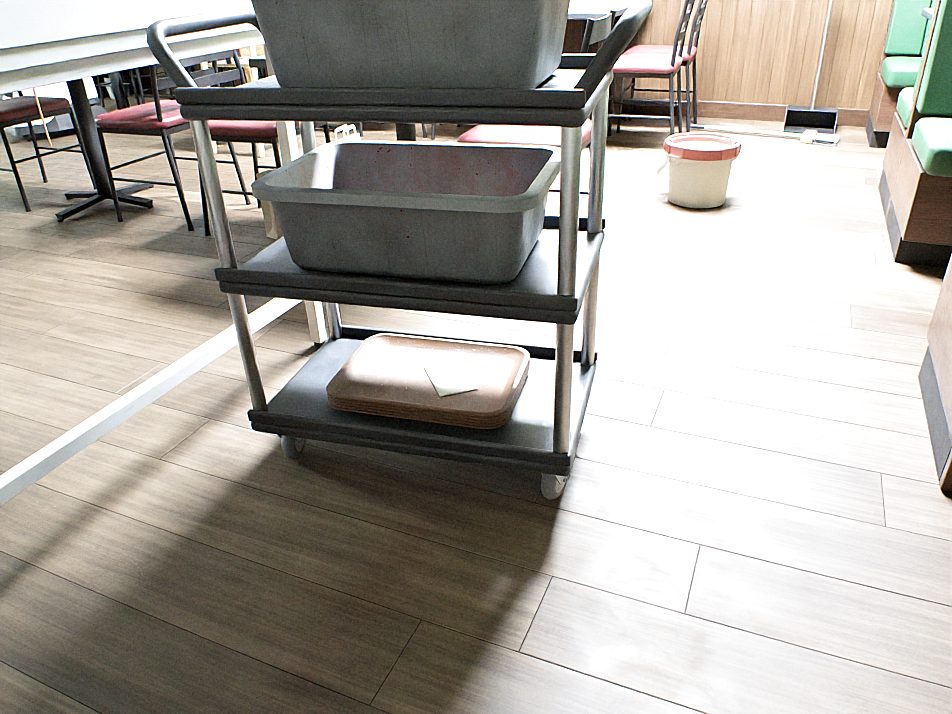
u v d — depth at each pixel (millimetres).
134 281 2634
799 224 2924
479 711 1085
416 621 1239
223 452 1688
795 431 1682
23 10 1123
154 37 1184
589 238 1494
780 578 1292
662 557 1350
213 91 1172
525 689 1116
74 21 1207
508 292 1212
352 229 1288
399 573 1338
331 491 1552
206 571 1357
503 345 1686
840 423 1703
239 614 1264
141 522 1483
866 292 2336
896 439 1640
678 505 1474
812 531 1393
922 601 1231
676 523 1428
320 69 1164
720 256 2647
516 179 1495
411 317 2285
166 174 3995
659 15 4643
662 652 1165
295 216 1304
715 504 1473
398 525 1452
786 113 4409
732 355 2005
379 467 1620
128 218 3310
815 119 4501
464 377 1590
